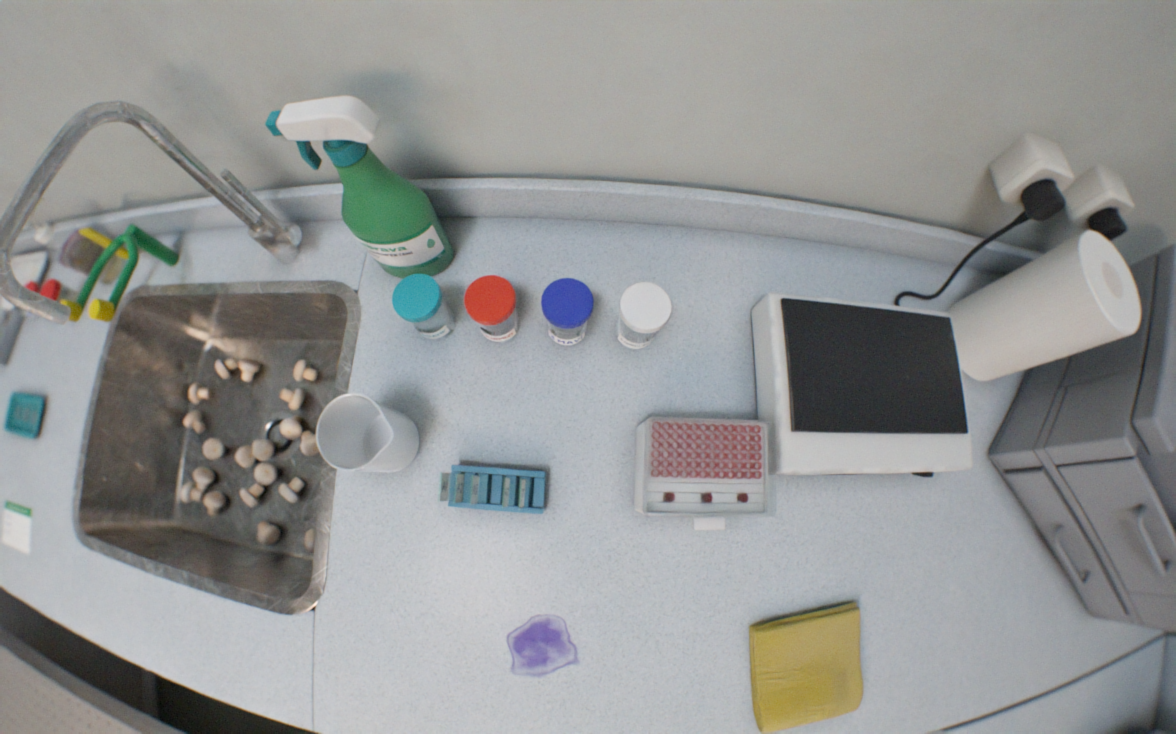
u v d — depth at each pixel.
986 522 0.397
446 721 0.364
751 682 0.367
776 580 0.396
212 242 0.517
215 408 0.653
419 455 0.437
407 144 0.418
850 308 0.402
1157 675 0.294
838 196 0.441
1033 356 0.347
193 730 1.050
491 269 0.491
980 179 0.355
